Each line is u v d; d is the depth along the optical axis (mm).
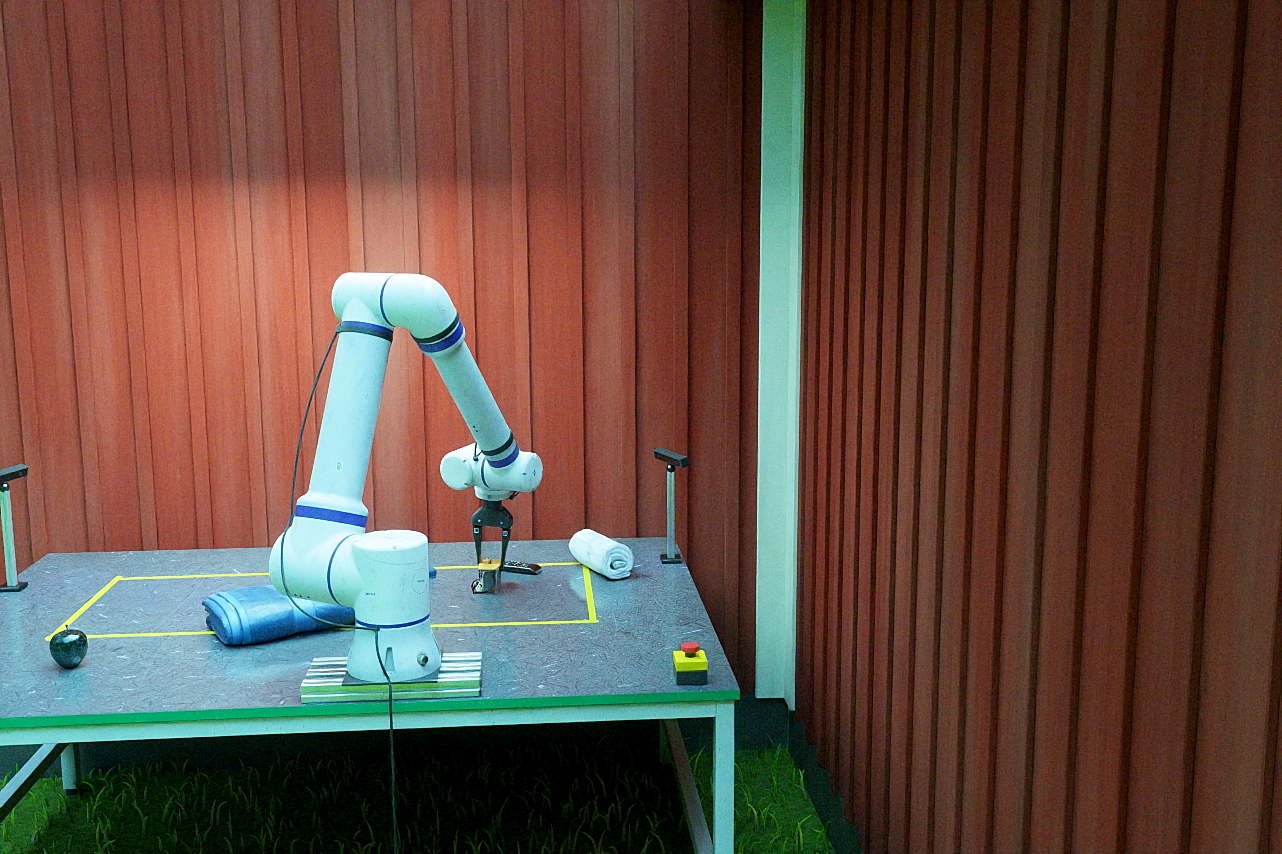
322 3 3769
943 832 2589
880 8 2902
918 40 2665
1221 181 1471
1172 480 1623
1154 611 1678
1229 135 1460
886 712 2959
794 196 3894
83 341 3857
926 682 2636
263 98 3798
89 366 3870
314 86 3804
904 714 2802
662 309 3993
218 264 3865
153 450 3939
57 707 2687
